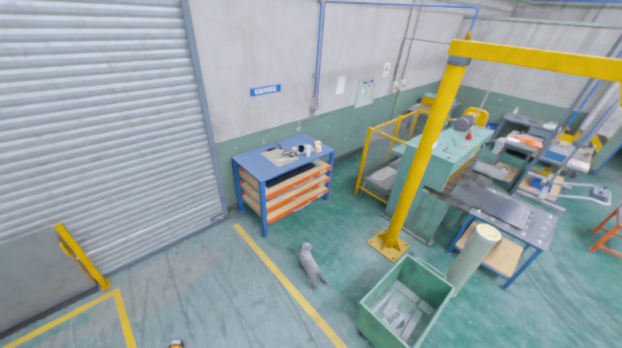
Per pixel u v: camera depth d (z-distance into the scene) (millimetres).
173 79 2386
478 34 5975
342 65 3970
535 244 2555
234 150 3325
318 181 3700
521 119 5592
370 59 4383
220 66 2685
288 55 3201
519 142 4431
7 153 1862
